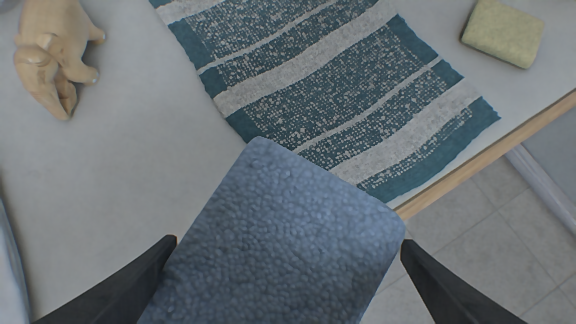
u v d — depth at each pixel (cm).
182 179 49.5
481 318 10.0
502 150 51.0
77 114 52.0
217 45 54.8
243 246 14.5
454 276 12.7
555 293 133.6
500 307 10.6
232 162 50.3
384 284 133.9
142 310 12.8
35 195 48.7
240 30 55.5
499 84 54.0
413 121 51.8
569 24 57.1
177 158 50.4
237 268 14.2
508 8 54.0
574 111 114.6
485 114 52.0
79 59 49.1
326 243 14.5
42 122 51.6
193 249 14.5
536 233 139.6
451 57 55.2
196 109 52.4
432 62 54.3
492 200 143.0
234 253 14.4
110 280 11.9
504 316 10.1
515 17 53.6
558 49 55.8
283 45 55.0
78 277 45.9
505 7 54.0
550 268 136.0
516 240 138.8
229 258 14.4
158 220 48.0
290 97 52.7
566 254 137.5
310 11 56.9
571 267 136.2
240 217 14.9
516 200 143.1
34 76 43.4
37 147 50.6
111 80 53.6
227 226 14.8
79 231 47.5
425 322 130.4
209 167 50.0
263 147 15.9
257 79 53.4
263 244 14.5
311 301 13.8
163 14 56.1
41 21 44.3
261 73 53.7
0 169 49.7
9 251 44.7
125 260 46.5
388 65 54.1
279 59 54.4
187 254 14.4
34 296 45.2
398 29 55.9
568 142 122.1
